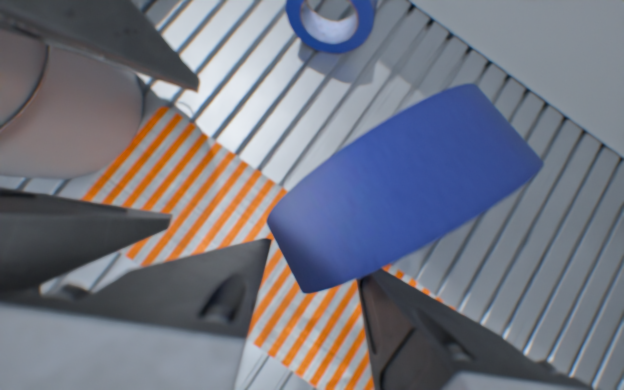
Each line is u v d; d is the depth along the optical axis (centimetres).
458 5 34.6
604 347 35.7
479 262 35.2
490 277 35.2
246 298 5.3
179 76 6.7
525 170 6.4
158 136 32.7
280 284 32.3
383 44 38.5
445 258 34.8
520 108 38.3
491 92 38.1
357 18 29.0
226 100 34.2
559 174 38.6
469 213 5.8
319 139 34.8
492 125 6.9
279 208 8.4
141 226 6.9
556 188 37.6
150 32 6.1
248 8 35.9
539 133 38.1
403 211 6.1
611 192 38.3
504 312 34.9
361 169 6.5
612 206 38.1
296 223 7.9
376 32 37.3
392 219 6.2
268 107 34.6
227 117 34.1
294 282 32.5
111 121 27.7
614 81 31.2
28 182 31.6
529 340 35.1
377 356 7.3
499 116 7.5
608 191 38.3
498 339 6.4
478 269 35.9
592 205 37.8
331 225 6.9
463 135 6.4
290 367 31.4
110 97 26.7
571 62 32.3
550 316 35.4
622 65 29.4
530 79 37.3
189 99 33.7
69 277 30.3
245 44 35.2
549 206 37.1
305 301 32.4
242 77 34.7
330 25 34.2
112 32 5.6
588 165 38.4
